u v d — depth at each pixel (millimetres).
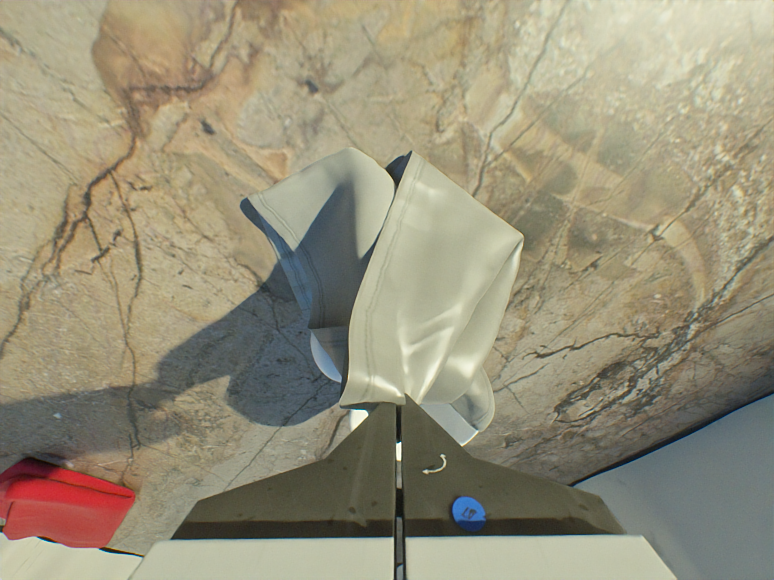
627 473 378
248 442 306
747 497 299
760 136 184
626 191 196
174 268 201
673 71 163
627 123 174
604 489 381
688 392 315
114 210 179
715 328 268
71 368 240
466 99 162
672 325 262
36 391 250
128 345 232
